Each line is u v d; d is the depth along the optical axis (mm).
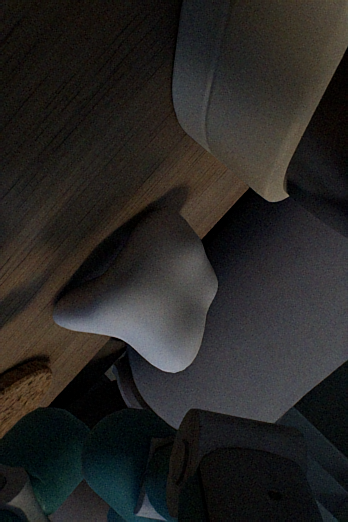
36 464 164
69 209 174
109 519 161
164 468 128
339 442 4595
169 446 132
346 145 135
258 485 101
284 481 104
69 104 131
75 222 185
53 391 351
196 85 151
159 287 216
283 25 115
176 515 113
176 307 220
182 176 233
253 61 129
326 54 113
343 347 380
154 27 133
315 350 373
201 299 228
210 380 373
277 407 391
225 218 428
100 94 138
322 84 123
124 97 148
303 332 366
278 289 361
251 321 365
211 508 98
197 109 160
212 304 373
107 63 130
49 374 274
